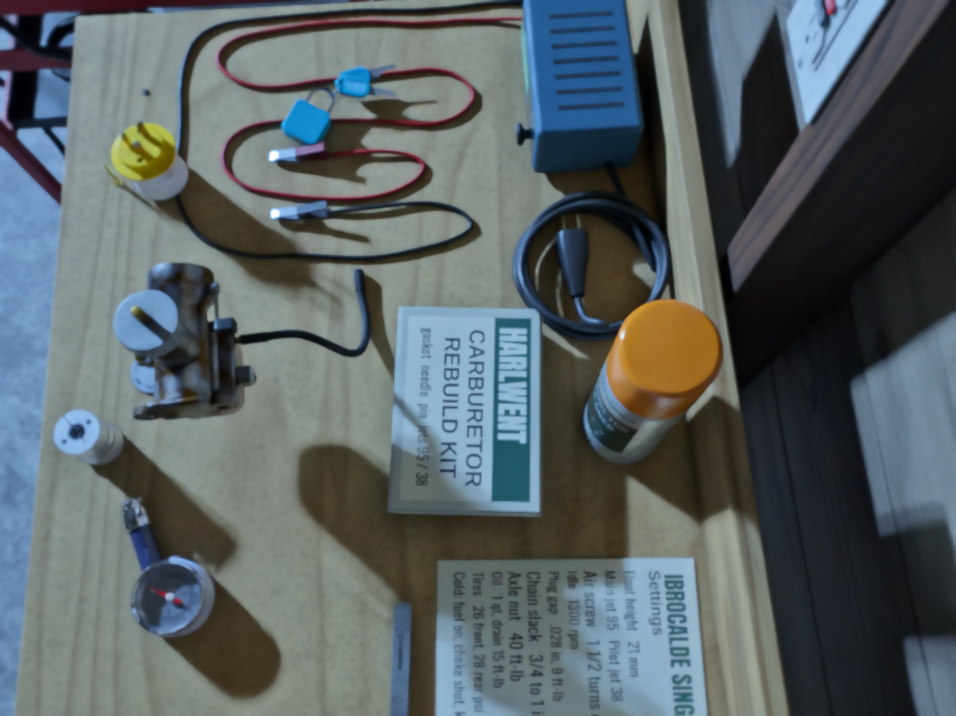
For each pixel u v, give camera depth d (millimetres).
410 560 687
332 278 759
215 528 696
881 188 513
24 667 666
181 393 599
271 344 742
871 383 642
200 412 618
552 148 741
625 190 783
